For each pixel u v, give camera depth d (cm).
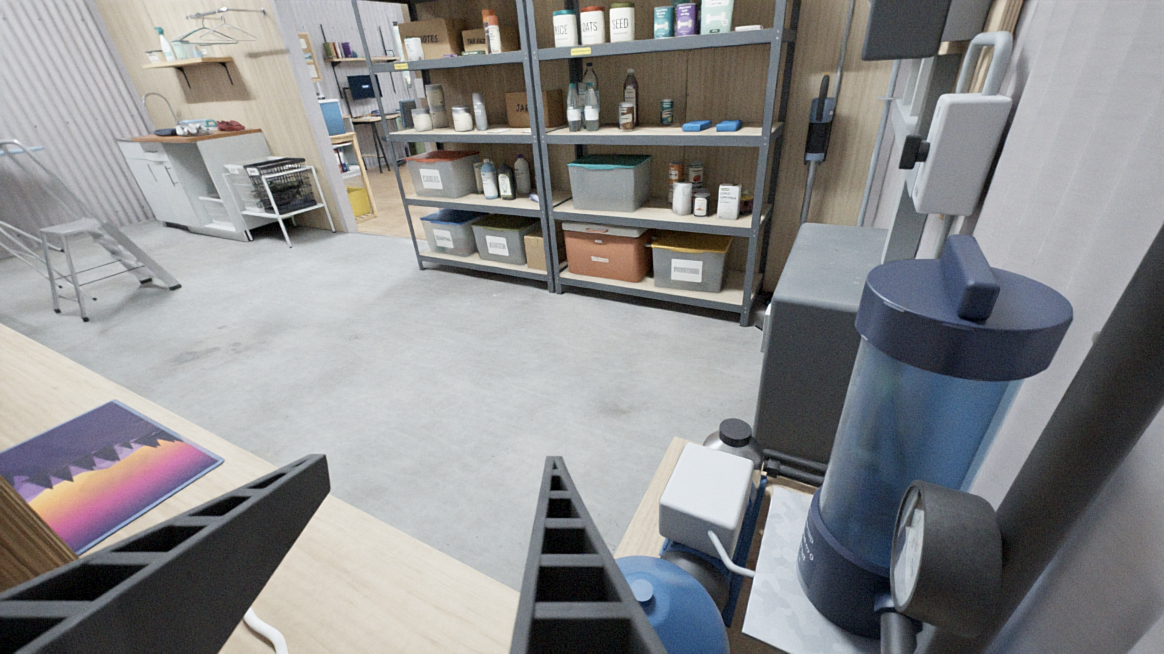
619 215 246.0
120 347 262.1
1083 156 35.8
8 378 63.5
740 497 72.5
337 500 41.5
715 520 69.3
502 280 312.2
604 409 189.6
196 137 379.4
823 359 94.0
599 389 201.4
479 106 266.2
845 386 94.4
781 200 245.8
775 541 48.6
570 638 5.8
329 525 39.2
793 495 53.4
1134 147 29.7
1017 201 49.4
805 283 97.0
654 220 236.0
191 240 442.1
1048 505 18.8
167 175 424.4
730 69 229.1
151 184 455.6
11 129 421.5
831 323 89.9
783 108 225.8
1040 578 33.4
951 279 28.5
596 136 229.7
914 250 96.9
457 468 166.2
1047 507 18.9
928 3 68.4
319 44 641.6
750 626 41.5
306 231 444.9
